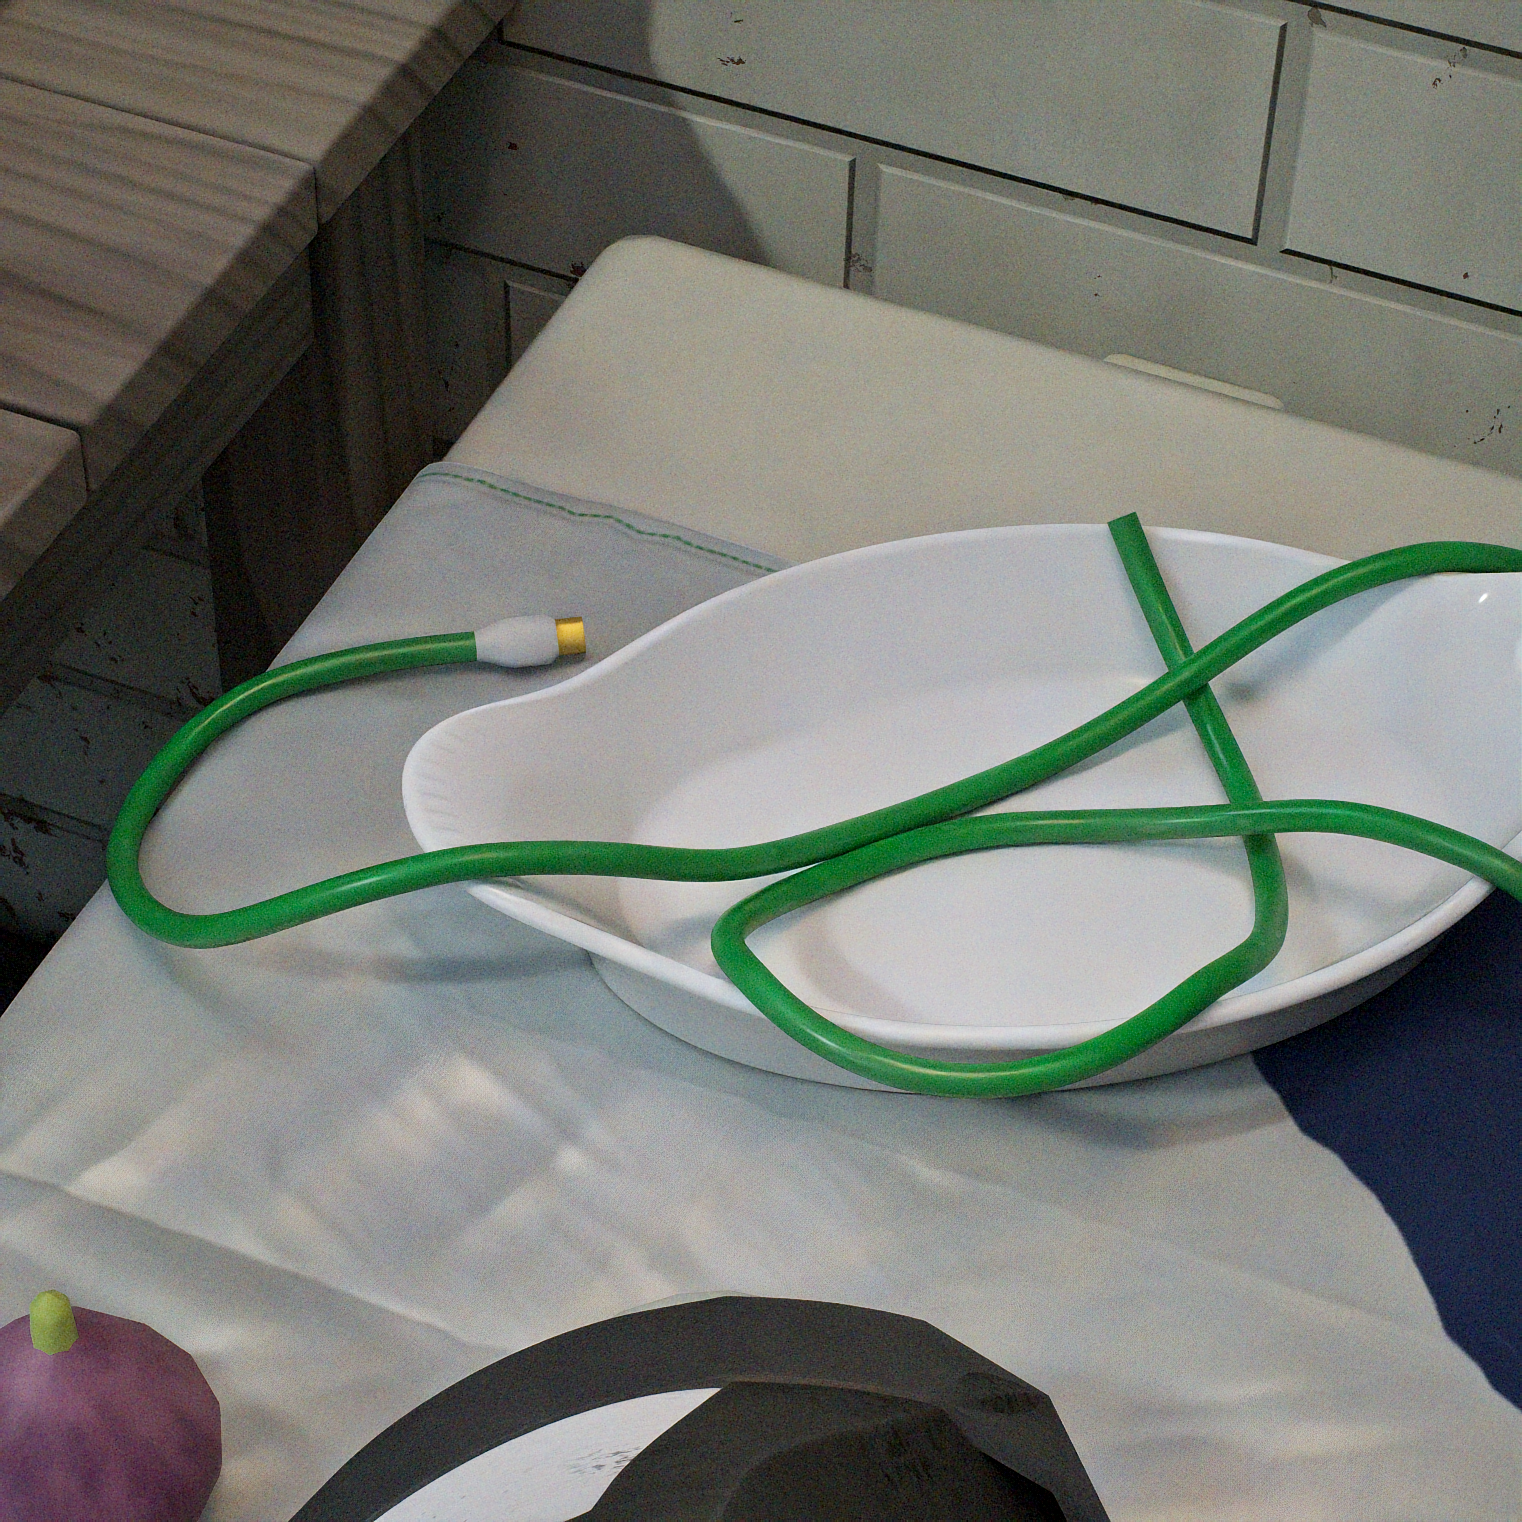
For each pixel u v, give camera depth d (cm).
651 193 109.6
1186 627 85.6
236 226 93.5
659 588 88.8
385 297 107.0
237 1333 73.5
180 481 100.2
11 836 141.3
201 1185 76.2
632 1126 77.5
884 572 84.8
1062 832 81.7
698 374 94.6
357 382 107.0
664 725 82.7
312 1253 75.1
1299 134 99.7
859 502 91.4
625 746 82.0
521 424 93.1
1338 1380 73.4
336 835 83.1
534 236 112.4
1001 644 85.5
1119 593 85.6
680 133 107.8
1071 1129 77.6
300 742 85.0
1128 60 100.4
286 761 84.6
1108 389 94.6
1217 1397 73.1
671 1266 75.0
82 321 90.8
